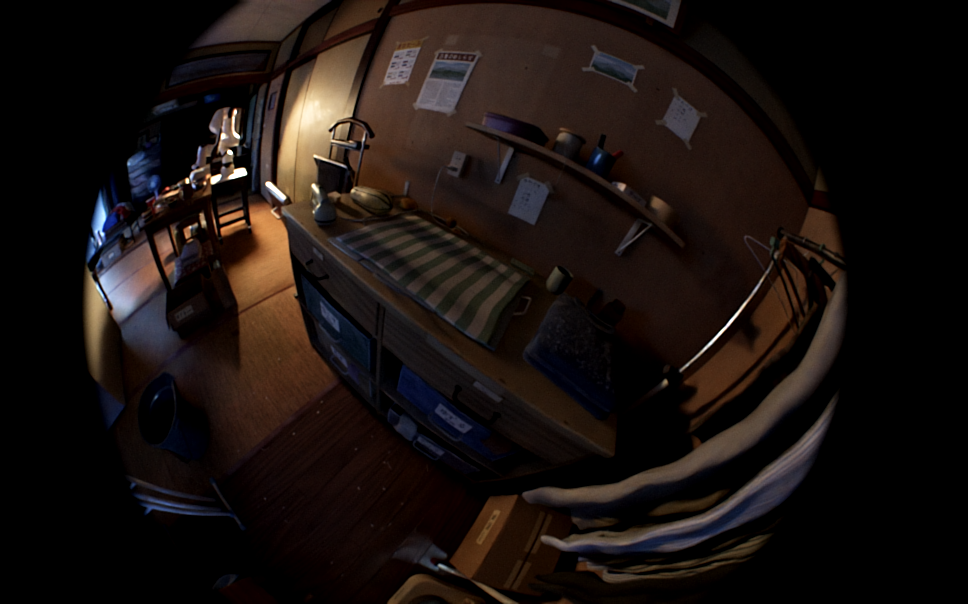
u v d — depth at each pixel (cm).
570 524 47.8
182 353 49.6
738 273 33.2
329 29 43.0
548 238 68.7
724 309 40.7
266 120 124.4
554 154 40.9
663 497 17.4
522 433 40.6
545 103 45.8
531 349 38.3
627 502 23.6
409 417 71.0
